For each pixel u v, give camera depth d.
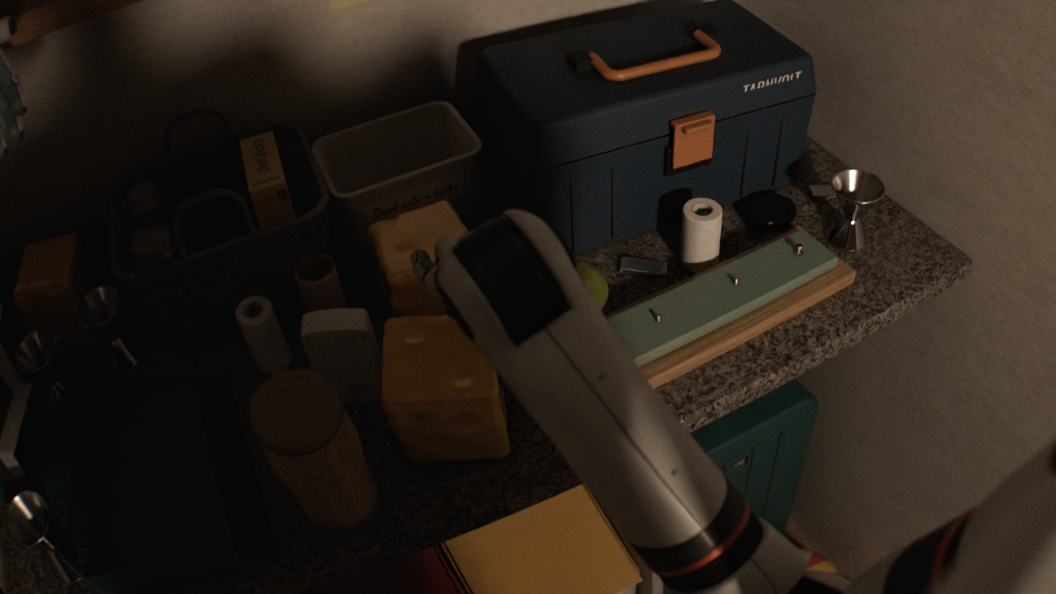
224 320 0.706
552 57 0.927
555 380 0.421
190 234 0.808
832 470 1.368
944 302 1.033
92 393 0.568
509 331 0.426
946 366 1.058
